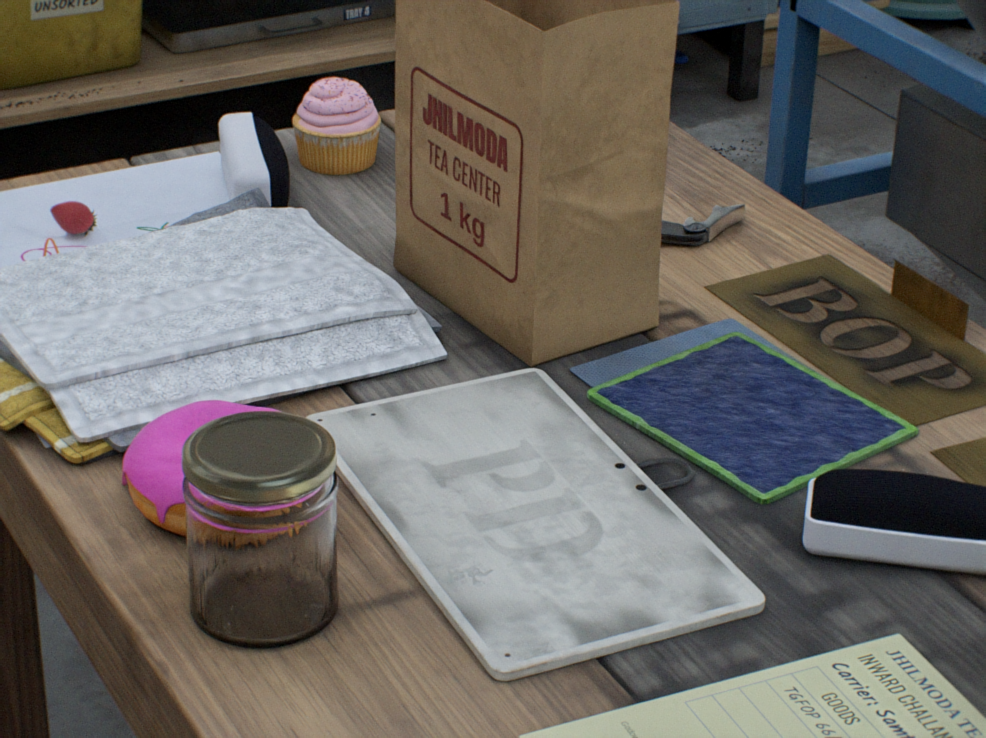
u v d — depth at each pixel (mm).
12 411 1211
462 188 1309
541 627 1061
